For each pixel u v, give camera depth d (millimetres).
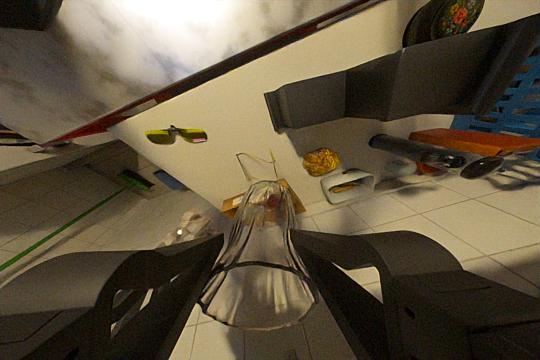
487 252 331
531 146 285
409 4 259
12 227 779
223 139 376
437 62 153
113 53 238
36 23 204
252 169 450
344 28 268
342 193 532
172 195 1398
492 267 310
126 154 1197
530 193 394
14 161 517
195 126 346
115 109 288
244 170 449
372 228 467
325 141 419
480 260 324
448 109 200
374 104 195
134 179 1266
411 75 157
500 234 348
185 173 428
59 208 963
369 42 286
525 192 400
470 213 405
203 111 327
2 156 500
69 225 866
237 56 270
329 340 307
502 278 293
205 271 73
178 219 967
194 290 62
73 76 249
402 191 539
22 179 895
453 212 422
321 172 459
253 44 253
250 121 355
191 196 1211
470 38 143
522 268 295
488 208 399
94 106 280
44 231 861
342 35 274
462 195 452
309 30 712
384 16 265
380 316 51
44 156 591
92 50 233
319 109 254
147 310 53
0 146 508
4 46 218
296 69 299
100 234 1068
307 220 584
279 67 293
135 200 1426
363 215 515
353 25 267
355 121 391
